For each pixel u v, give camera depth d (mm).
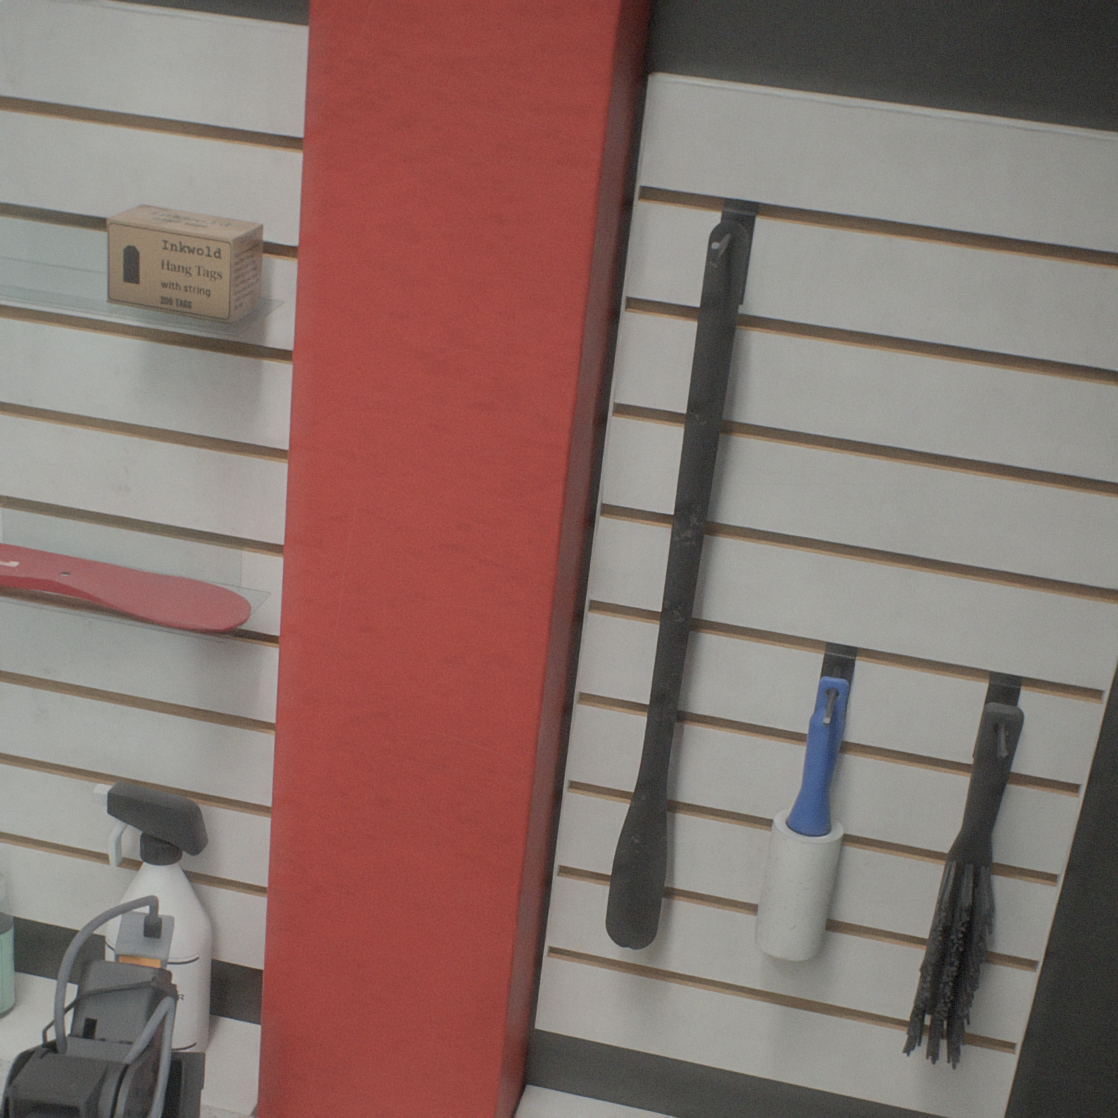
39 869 1685
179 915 1594
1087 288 1298
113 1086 1179
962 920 1396
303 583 1405
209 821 1626
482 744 1424
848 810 1490
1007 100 1281
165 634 1564
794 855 1438
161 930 1343
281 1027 1568
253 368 1456
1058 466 1350
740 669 1463
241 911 1655
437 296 1297
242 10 1371
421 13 1227
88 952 1734
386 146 1265
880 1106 1611
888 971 1537
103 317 1467
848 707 1456
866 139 1292
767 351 1363
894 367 1348
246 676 1562
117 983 1259
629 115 1304
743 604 1442
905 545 1397
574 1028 1626
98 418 1515
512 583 1368
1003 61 1273
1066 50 1261
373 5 1231
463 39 1227
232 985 1712
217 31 1361
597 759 1521
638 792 1471
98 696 1617
